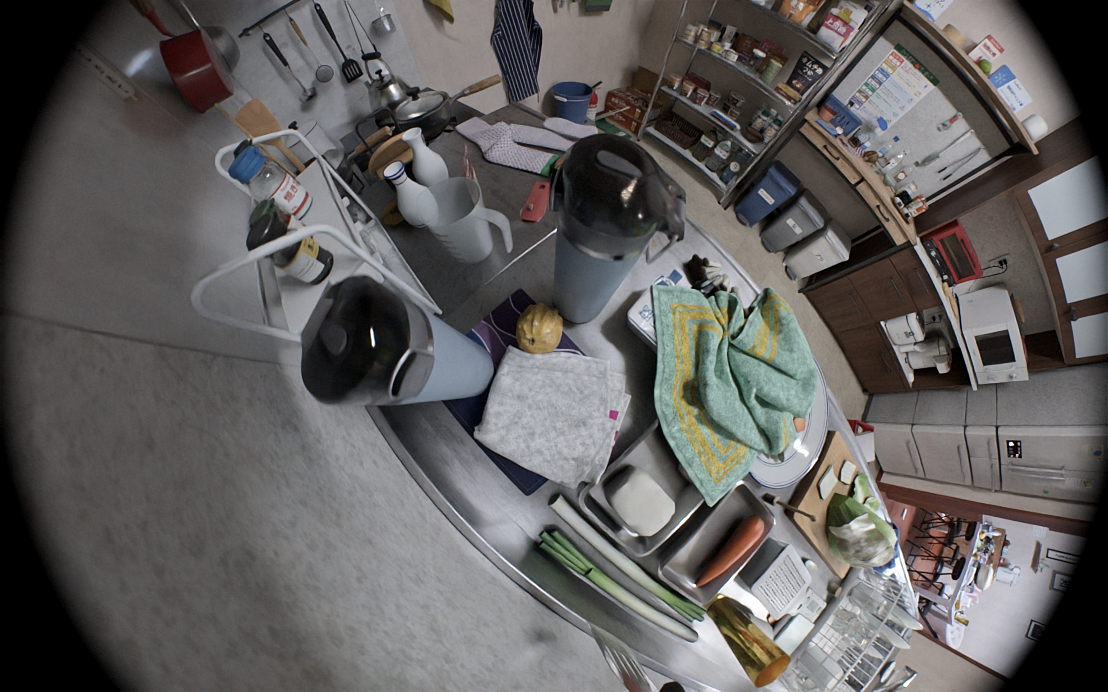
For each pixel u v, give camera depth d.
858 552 0.182
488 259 0.385
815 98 0.658
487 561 0.204
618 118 1.598
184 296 0.075
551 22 0.748
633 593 0.267
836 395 1.172
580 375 0.331
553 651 0.135
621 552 0.278
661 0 0.766
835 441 0.297
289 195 0.164
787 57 0.603
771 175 1.043
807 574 0.212
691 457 0.288
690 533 0.274
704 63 0.987
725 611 0.224
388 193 0.422
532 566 0.231
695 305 0.320
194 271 0.089
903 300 0.650
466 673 0.077
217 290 0.110
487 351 0.330
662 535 0.267
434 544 0.172
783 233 1.238
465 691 0.064
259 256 0.097
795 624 0.196
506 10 0.580
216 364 0.088
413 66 0.622
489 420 0.293
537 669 0.107
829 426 0.328
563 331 0.361
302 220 0.196
